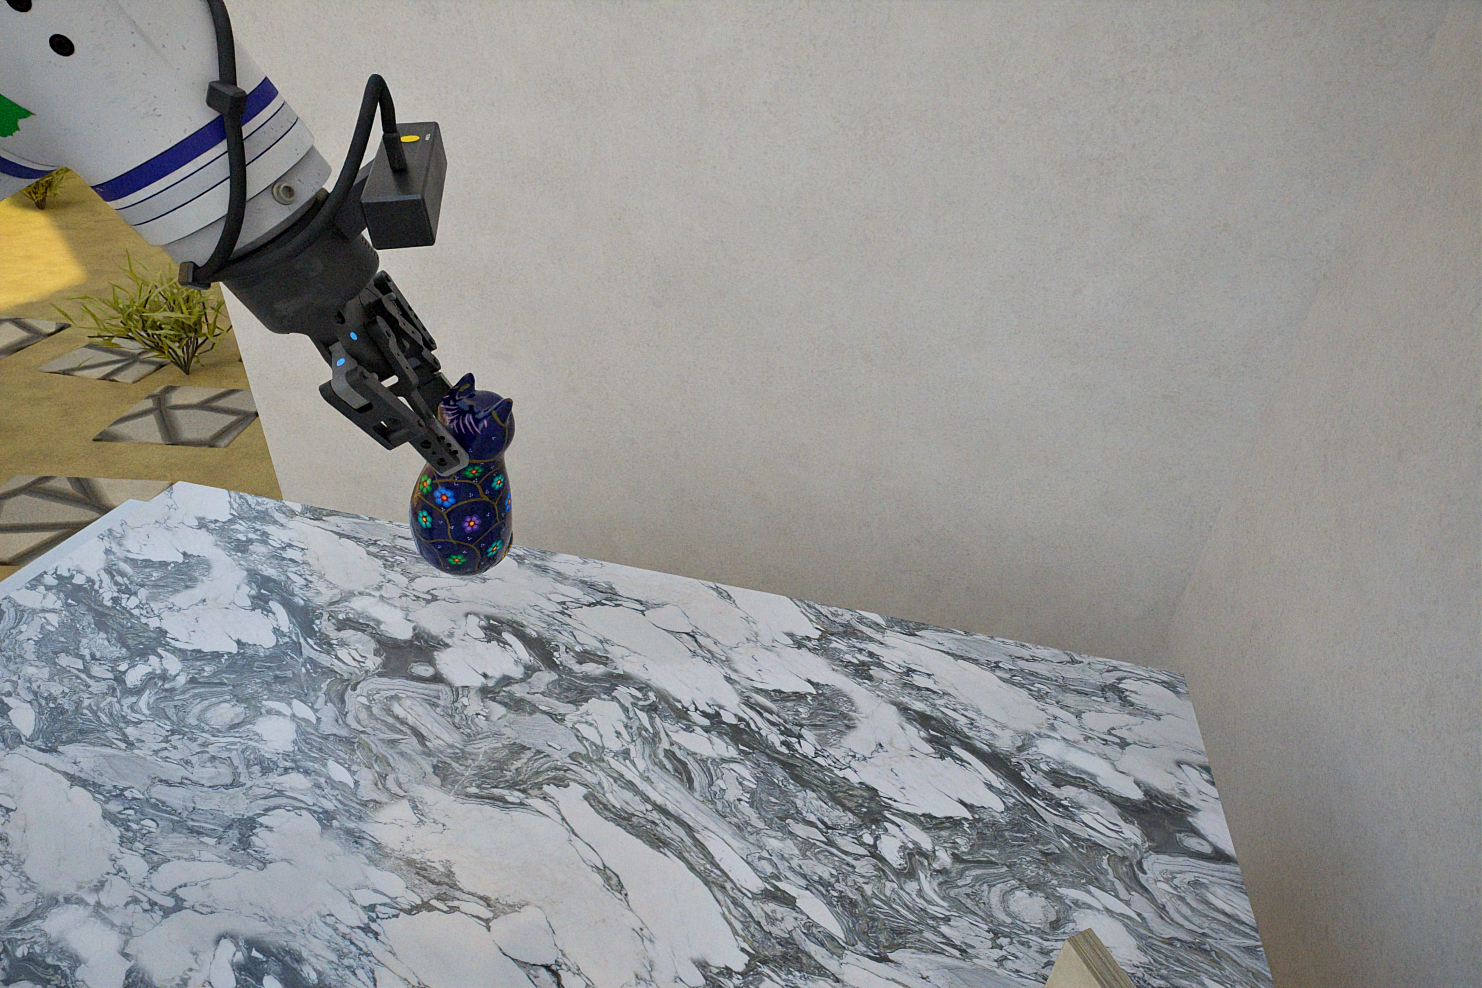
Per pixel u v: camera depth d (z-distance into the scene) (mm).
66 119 385
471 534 589
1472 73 937
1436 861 775
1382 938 829
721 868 743
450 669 920
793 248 1327
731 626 998
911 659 969
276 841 745
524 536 1779
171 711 856
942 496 1496
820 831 779
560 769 820
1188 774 856
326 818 765
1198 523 1411
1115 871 763
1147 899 742
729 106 1240
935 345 1355
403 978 656
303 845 743
